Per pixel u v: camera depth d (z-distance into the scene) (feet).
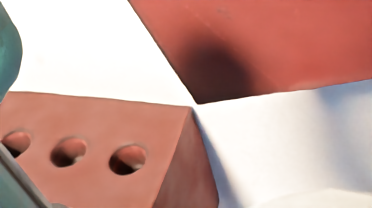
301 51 0.525
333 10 0.490
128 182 0.799
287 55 0.532
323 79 0.536
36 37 0.869
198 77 0.580
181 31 0.551
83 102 0.902
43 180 0.829
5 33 0.342
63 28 0.843
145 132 0.843
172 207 0.820
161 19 0.550
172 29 0.553
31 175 0.838
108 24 0.814
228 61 0.556
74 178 0.820
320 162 0.850
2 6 0.350
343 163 0.838
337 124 0.799
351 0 0.480
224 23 0.531
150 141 0.832
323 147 0.831
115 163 0.843
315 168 0.860
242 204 0.954
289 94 0.793
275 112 0.819
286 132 0.835
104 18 0.810
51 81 0.915
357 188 0.859
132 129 0.851
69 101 0.910
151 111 0.864
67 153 0.883
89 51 0.854
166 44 0.567
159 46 0.569
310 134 0.824
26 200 0.177
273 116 0.824
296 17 0.505
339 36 0.504
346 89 0.761
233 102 0.831
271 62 0.542
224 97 0.585
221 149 0.894
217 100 0.590
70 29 0.840
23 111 0.917
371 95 0.755
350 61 0.516
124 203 0.780
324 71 0.531
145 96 0.875
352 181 0.853
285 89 0.556
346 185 0.861
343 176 0.853
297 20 0.506
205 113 0.859
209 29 0.540
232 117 0.848
